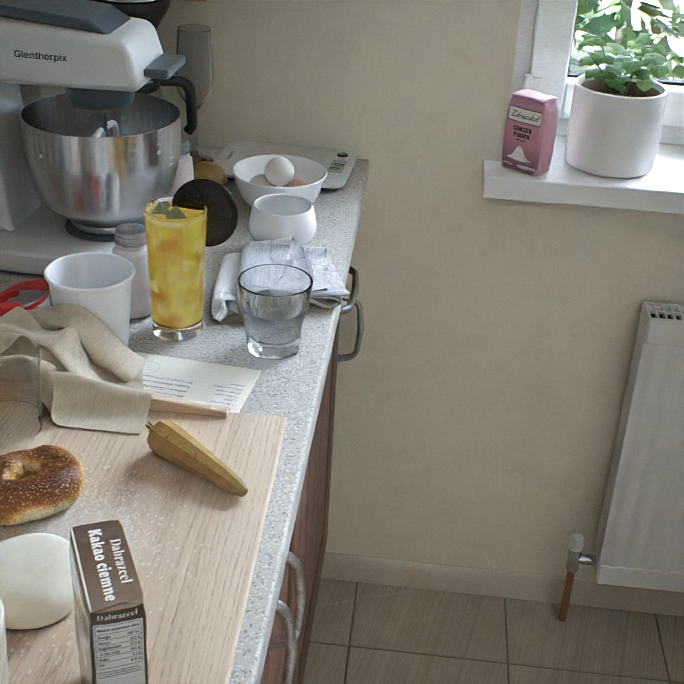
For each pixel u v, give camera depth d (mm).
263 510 1010
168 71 1354
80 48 1332
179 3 1818
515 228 1938
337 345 2043
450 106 1851
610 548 2111
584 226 1924
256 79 1863
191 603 898
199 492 1028
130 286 1239
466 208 1931
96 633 700
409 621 2219
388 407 2131
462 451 2160
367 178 1881
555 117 1798
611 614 2266
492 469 2172
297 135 1901
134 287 1324
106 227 1453
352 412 2144
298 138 1903
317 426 1748
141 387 1207
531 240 1946
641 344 1921
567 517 2206
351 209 1691
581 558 2163
